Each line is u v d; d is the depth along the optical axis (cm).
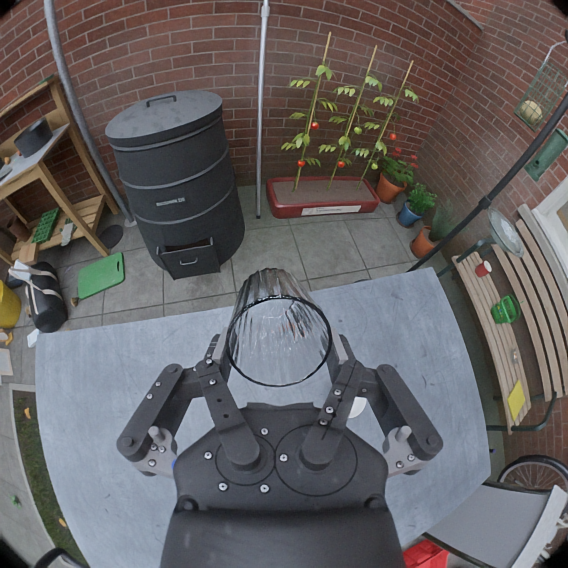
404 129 140.5
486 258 122.6
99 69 53.6
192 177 79.2
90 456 26.4
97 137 88.2
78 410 30.8
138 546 17.1
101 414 32.2
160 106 62.9
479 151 104.5
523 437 73.6
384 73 95.6
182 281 125.4
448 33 57.8
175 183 76.8
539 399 70.3
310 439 6.5
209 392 8.7
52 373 32.5
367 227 165.4
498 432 95.8
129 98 77.8
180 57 68.9
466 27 47.8
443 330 52.3
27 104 40.3
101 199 116.1
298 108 116.6
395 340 49.5
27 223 101.0
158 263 123.9
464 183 127.4
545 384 63.0
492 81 66.1
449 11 41.4
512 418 65.0
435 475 33.2
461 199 134.5
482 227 121.4
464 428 39.2
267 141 135.9
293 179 162.0
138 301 115.4
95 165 103.8
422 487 31.8
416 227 176.3
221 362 11.8
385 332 50.2
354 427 39.2
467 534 27.9
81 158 89.7
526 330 90.6
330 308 51.3
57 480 19.2
